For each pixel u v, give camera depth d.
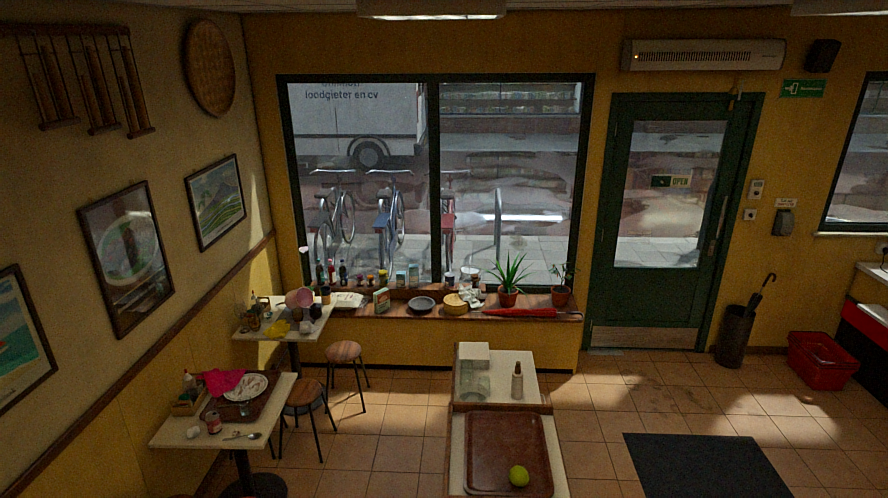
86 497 2.124
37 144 1.866
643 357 4.314
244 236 3.594
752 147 3.649
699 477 3.141
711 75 3.482
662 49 3.258
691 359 4.282
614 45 3.437
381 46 3.515
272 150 3.853
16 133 1.780
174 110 2.726
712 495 3.018
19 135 1.791
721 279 4.091
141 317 2.440
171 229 2.713
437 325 3.959
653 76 3.503
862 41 3.351
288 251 4.190
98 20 2.163
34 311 1.835
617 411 3.703
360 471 3.208
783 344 4.303
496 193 6.064
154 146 2.558
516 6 2.974
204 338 3.060
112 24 2.248
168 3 2.441
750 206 3.837
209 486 3.108
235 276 3.456
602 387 3.952
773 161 3.693
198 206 2.953
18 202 1.791
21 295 1.791
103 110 2.130
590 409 3.722
